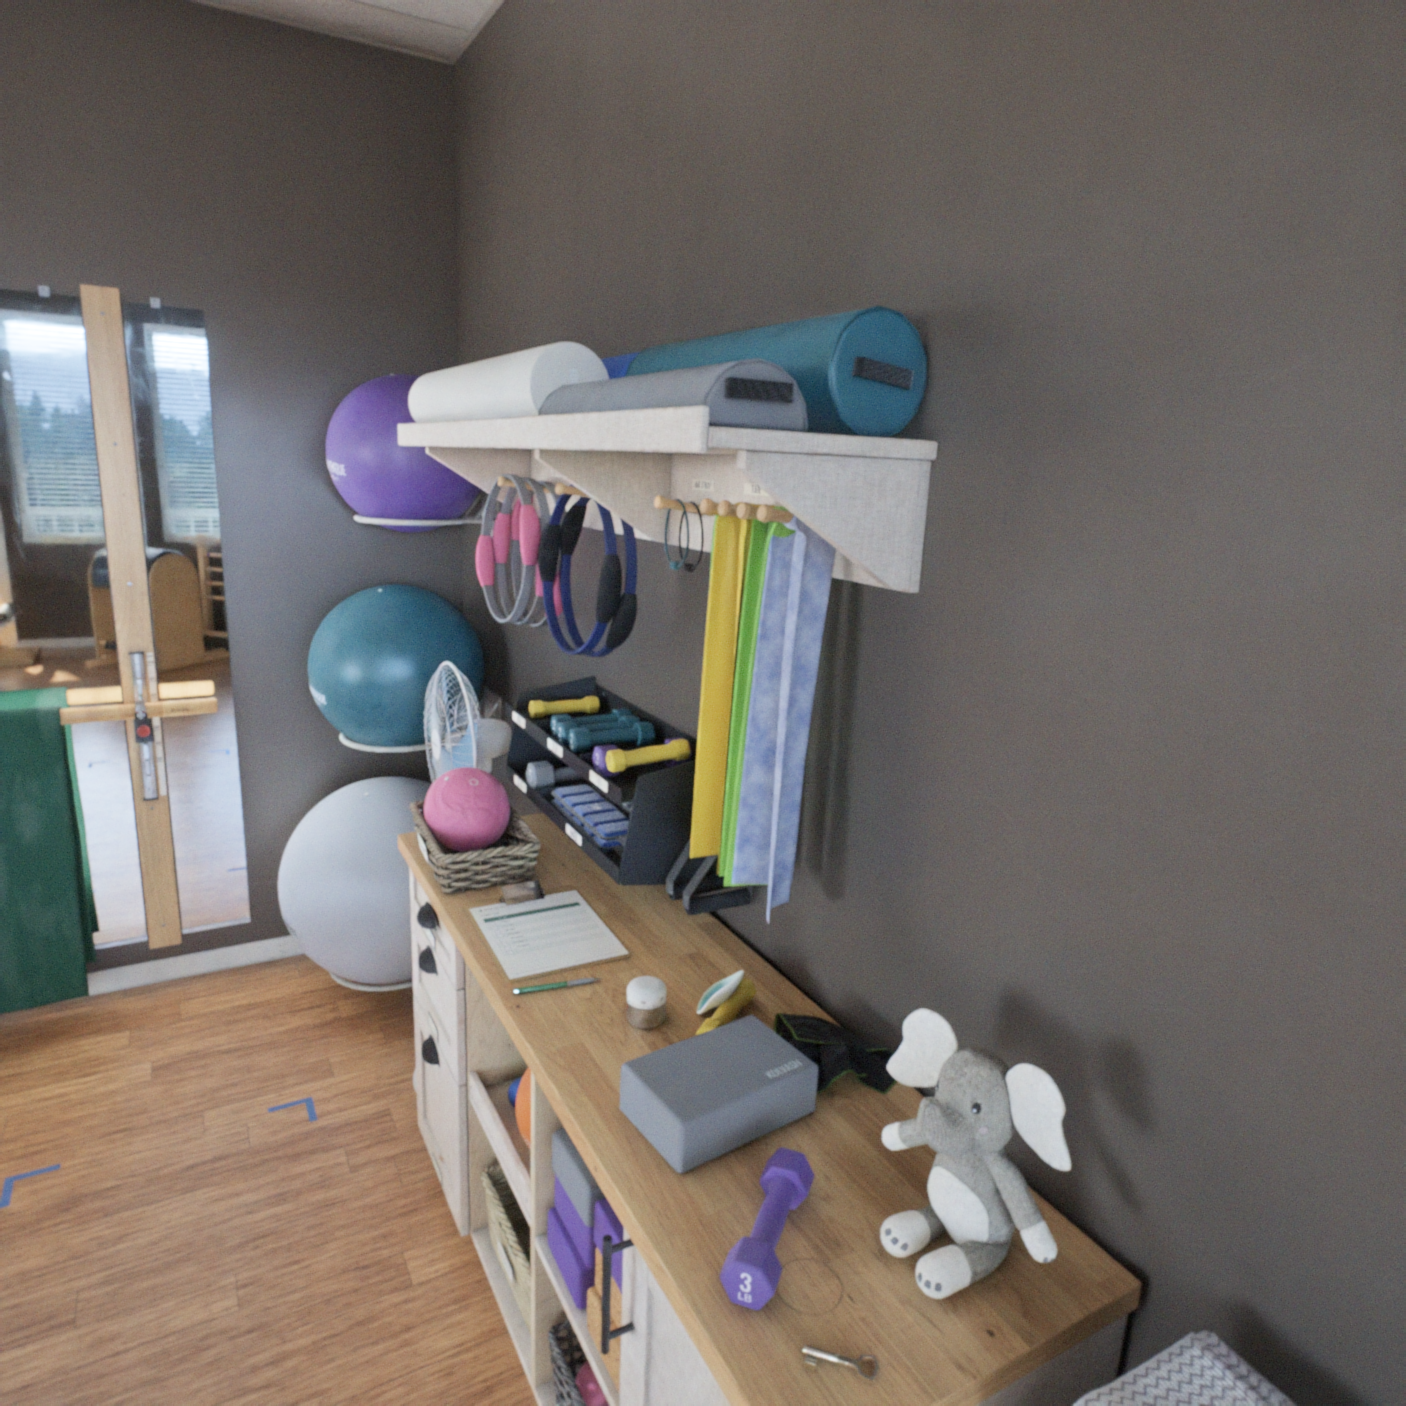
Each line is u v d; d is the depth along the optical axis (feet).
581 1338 4.738
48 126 8.198
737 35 5.162
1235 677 3.020
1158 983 3.352
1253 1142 3.091
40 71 8.093
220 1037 9.269
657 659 6.624
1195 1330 3.333
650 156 6.132
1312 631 2.805
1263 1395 2.825
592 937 5.728
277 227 9.191
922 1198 3.801
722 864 5.022
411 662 8.820
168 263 8.831
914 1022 3.685
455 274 10.076
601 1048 4.677
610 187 6.680
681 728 6.390
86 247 8.510
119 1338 6.126
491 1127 5.961
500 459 8.231
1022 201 3.596
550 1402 5.485
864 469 3.954
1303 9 2.692
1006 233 3.674
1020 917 3.889
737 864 4.882
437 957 6.639
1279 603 2.882
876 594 4.519
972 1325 3.243
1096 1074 3.618
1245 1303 3.160
